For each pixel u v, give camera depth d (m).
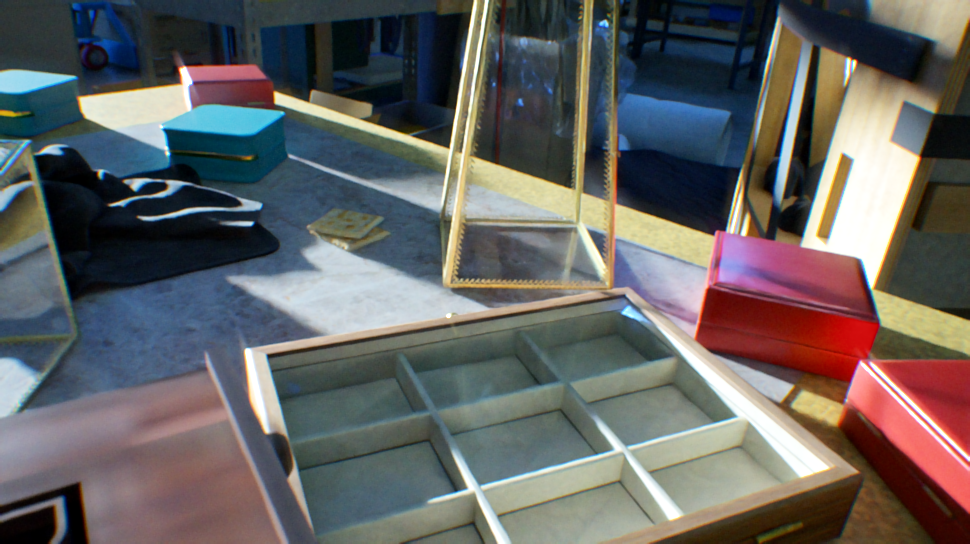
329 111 0.956
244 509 0.117
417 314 0.484
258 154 0.689
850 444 0.389
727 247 0.501
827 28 1.053
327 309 0.483
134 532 0.111
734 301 0.446
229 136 0.667
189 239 0.563
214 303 0.481
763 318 0.444
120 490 0.119
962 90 0.960
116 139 0.788
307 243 0.576
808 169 1.551
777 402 0.419
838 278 0.465
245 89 0.879
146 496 0.118
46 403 0.376
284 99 1.000
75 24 4.923
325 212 0.636
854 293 0.447
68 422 0.132
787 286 0.449
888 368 0.372
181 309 0.471
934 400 0.348
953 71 0.767
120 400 0.139
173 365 0.414
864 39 0.934
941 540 0.323
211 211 0.582
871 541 0.326
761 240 0.516
